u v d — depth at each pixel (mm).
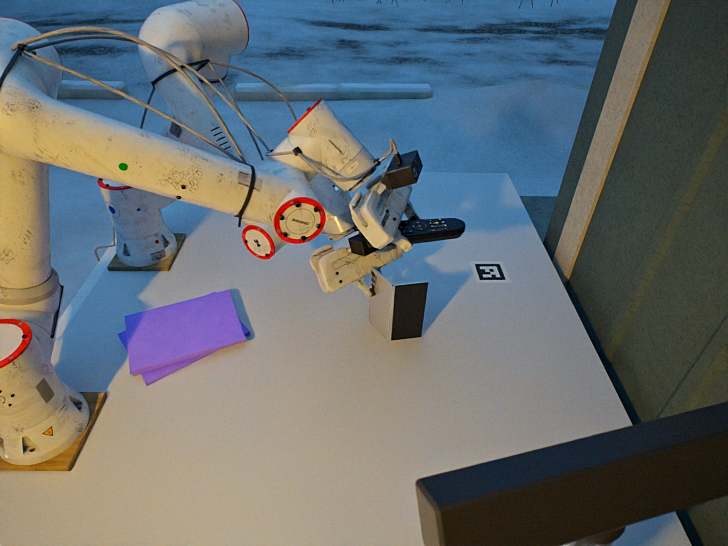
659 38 894
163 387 944
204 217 1421
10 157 666
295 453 839
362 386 953
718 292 740
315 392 940
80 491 781
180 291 1165
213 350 995
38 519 746
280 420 890
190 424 881
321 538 730
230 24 942
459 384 959
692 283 799
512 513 178
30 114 536
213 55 933
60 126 552
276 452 840
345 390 945
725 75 729
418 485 193
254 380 960
